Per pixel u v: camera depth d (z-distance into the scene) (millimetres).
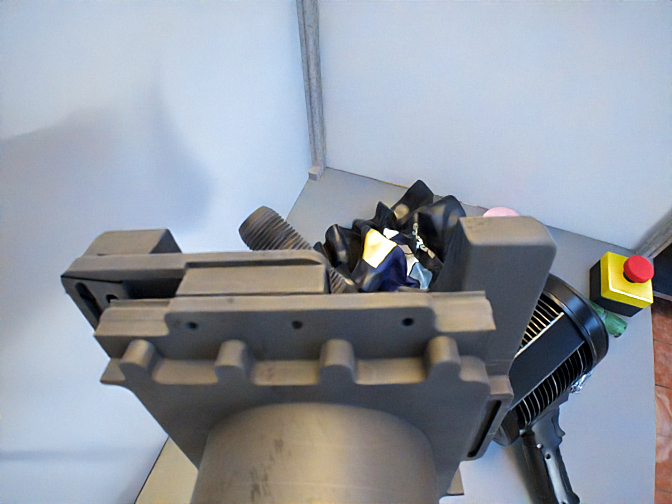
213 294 71
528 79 436
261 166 487
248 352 71
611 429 438
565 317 365
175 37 277
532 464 386
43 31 181
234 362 67
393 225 579
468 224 83
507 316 92
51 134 206
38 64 185
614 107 420
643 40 351
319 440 68
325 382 70
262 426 72
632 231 557
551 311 372
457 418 78
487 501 402
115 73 236
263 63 413
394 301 65
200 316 67
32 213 209
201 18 297
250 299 67
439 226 544
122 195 276
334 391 72
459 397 73
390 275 554
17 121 184
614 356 491
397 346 71
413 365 72
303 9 446
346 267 574
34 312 227
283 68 462
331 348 69
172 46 277
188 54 297
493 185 590
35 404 242
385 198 649
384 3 423
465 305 72
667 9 319
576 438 435
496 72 444
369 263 510
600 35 365
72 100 212
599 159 483
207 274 75
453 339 69
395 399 73
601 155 477
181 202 349
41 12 176
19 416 230
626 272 484
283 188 579
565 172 521
